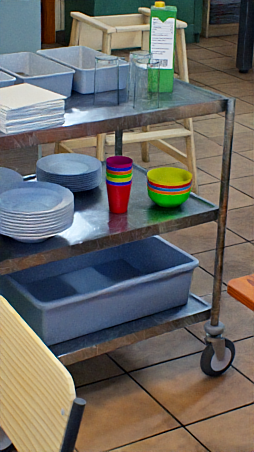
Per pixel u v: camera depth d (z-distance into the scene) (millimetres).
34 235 2324
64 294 2782
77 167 2734
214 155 4693
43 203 2420
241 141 4914
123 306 2609
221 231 2602
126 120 2312
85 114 2333
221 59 6635
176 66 6405
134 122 2328
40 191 2444
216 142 4886
